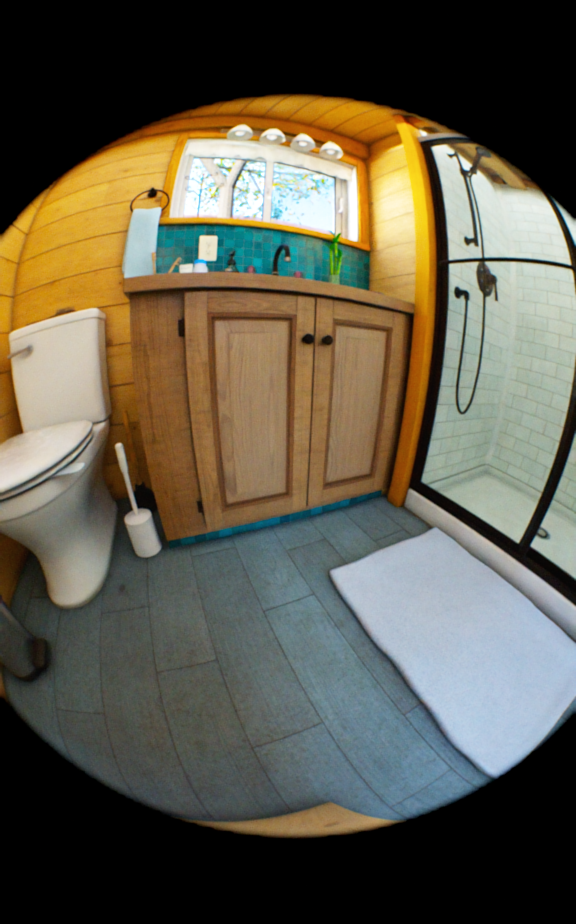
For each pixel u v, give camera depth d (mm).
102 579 660
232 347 653
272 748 324
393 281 1034
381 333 831
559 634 414
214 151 578
